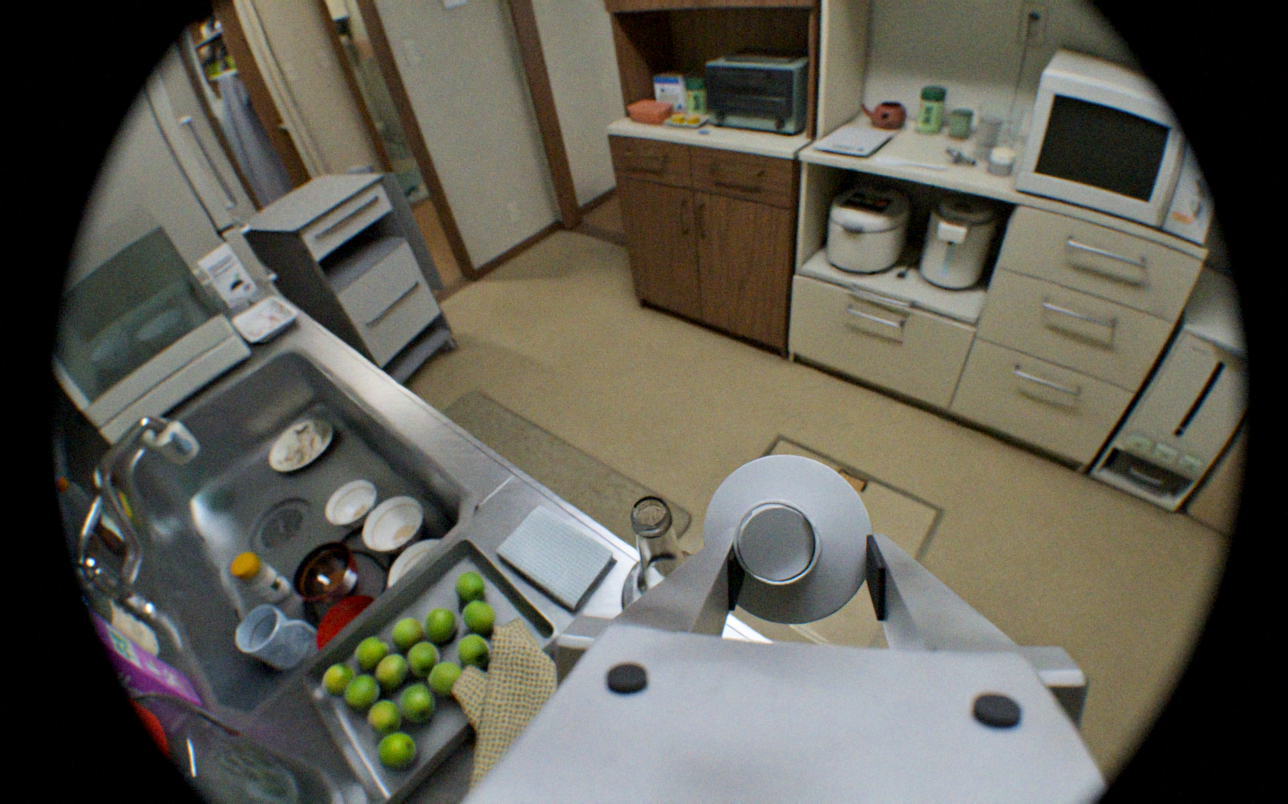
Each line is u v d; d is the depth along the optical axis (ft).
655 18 6.244
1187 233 3.207
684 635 0.276
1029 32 4.113
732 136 5.588
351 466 3.652
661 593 0.426
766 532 0.520
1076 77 3.204
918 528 5.060
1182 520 4.554
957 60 4.721
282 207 6.118
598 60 9.937
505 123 8.988
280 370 3.812
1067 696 0.242
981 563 4.696
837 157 4.841
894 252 5.495
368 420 3.217
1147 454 4.510
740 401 6.634
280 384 3.851
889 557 0.497
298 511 3.475
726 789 0.165
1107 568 4.414
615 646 0.267
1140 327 3.886
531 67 8.631
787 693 0.219
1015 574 4.560
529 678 1.748
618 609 2.041
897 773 0.165
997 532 4.887
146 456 3.214
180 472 3.447
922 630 0.338
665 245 7.089
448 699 1.849
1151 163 3.893
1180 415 4.076
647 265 7.587
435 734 1.761
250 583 2.720
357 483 3.302
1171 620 3.912
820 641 4.438
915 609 0.372
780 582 0.515
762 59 5.101
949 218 4.768
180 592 2.445
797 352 6.744
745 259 6.344
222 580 3.042
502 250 10.030
